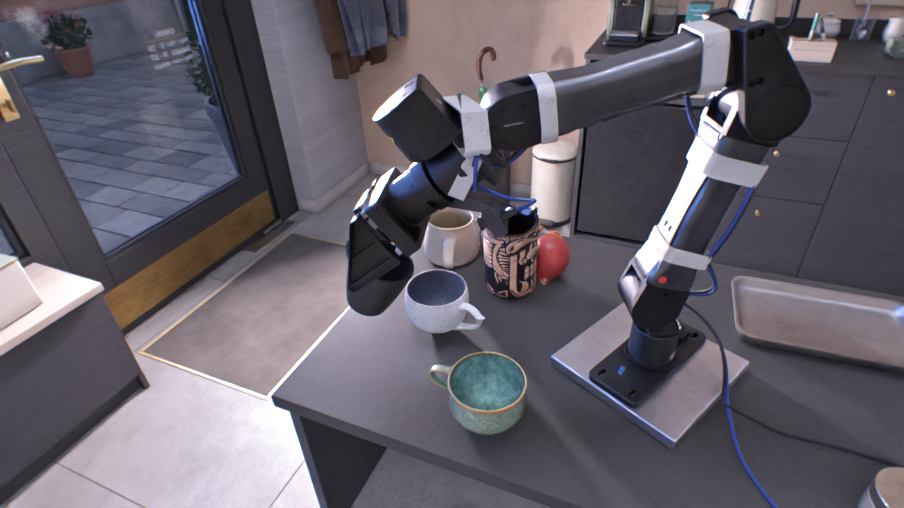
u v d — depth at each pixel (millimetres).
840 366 730
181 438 1629
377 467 1026
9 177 1569
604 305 861
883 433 637
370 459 1000
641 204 2137
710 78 491
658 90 499
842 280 1972
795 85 484
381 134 3058
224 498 1454
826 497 573
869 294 857
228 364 1886
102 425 1684
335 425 699
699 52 481
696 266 609
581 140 2096
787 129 507
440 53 2652
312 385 740
